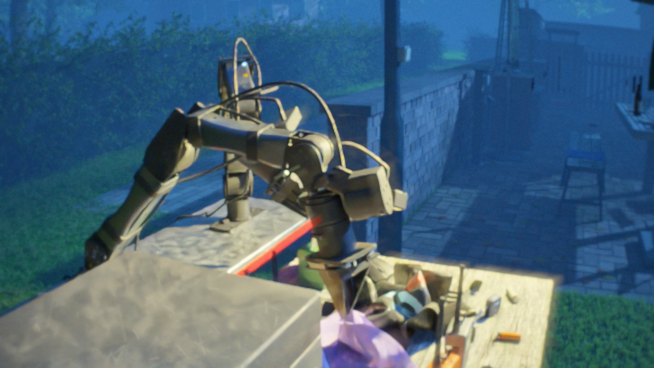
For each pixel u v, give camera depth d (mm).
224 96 1354
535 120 7140
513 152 5806
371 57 13497
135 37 6110
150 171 899
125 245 1013
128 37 6291
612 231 3550
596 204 3734
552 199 4296
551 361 2120
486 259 3189
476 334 996
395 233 2761
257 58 8708
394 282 1138
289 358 504
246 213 1484
